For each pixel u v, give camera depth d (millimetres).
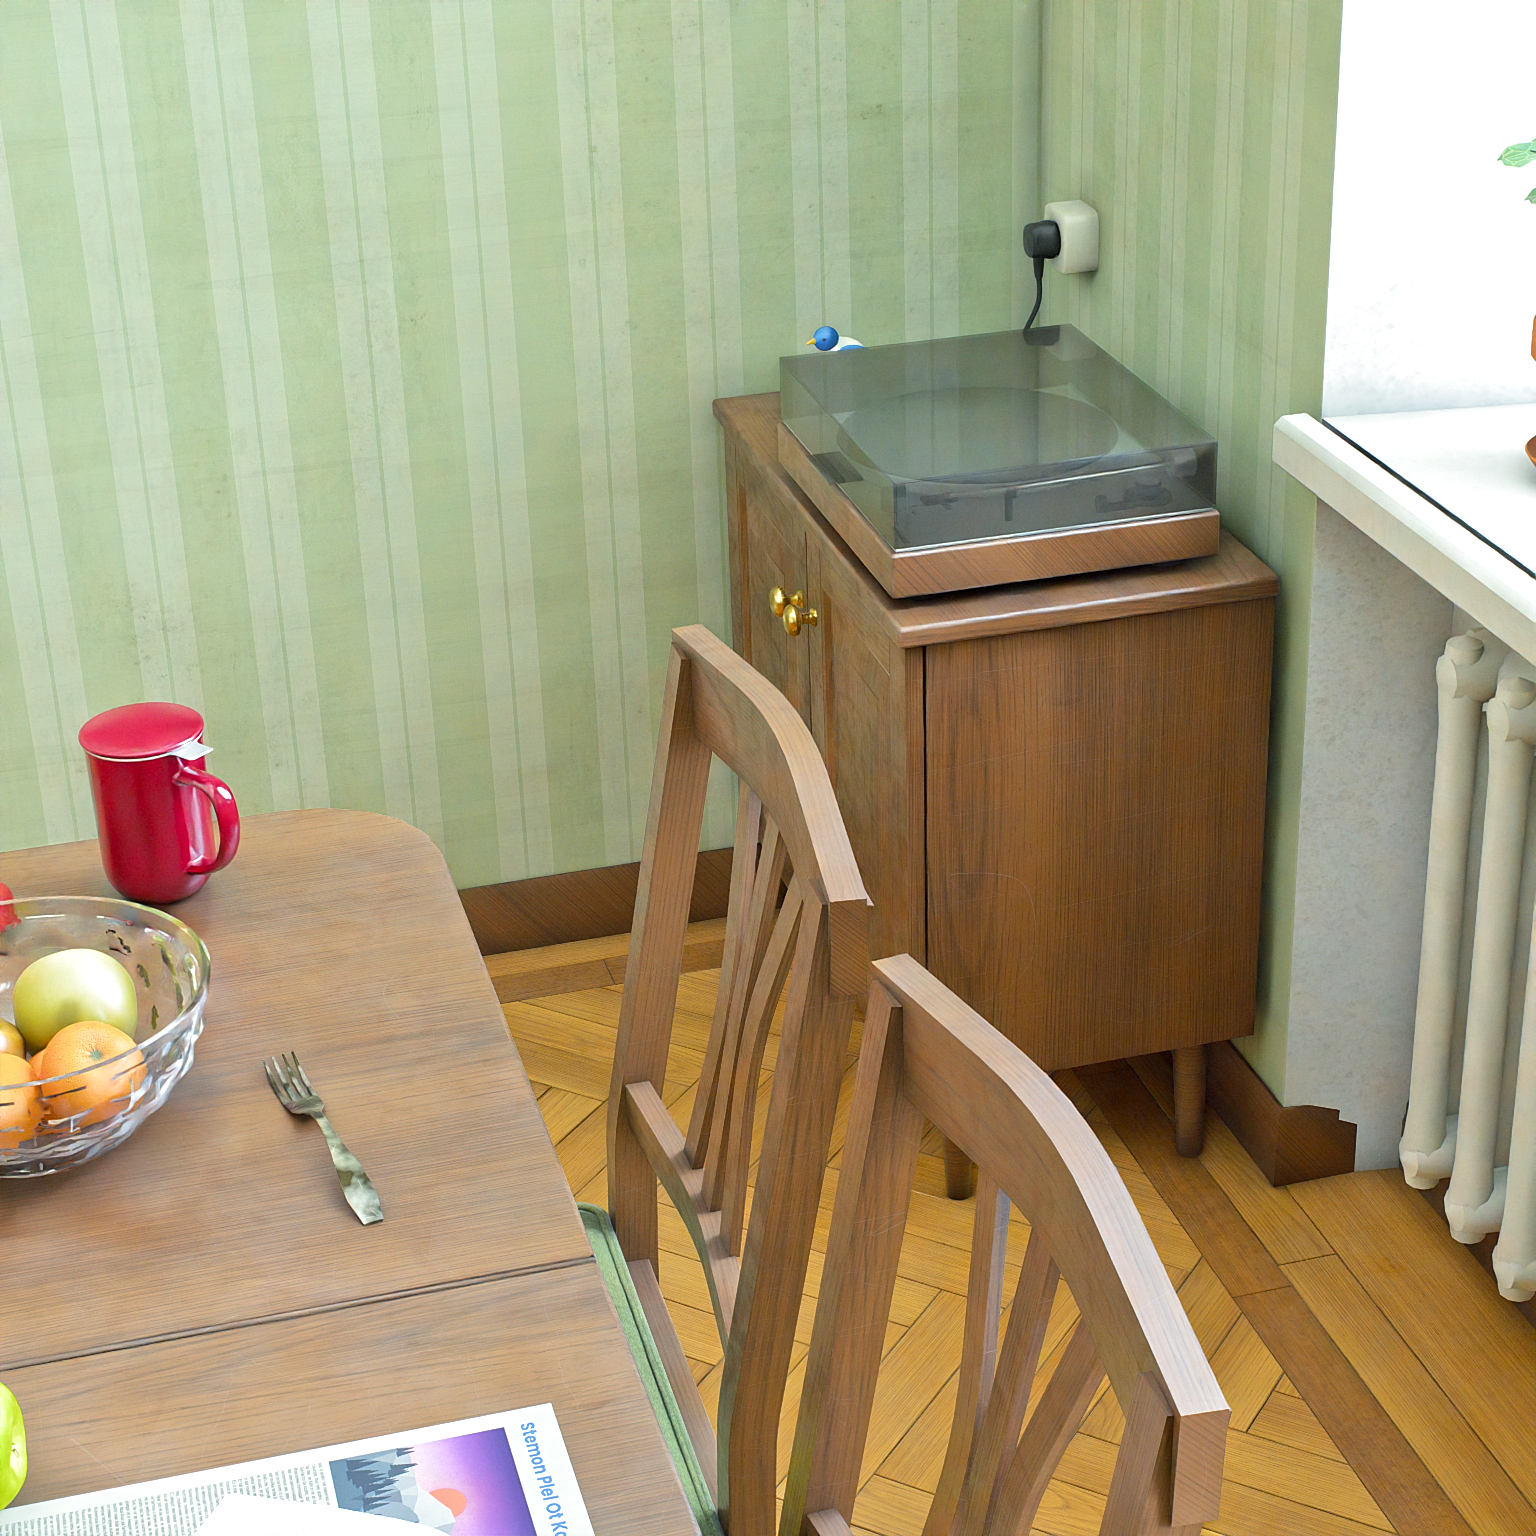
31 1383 1610
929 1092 1581
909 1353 2814
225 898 2113
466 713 3409
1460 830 2586
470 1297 1669
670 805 2065
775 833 1893
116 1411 1586
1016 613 2717
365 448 3239
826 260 3292
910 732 2754
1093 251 3173
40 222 3040
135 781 2044
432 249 3164
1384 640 2795
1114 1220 1372
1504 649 2522
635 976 2121
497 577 3347
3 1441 1464
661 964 2117
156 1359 1626
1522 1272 2573
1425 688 2823
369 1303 1672
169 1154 1812
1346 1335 2817
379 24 3047
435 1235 1725
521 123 3132
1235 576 2778
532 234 3187
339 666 3341
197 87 3025
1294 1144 3028
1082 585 2770
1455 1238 2682
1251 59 2719
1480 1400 2722
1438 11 2531
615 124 3160
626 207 3203
